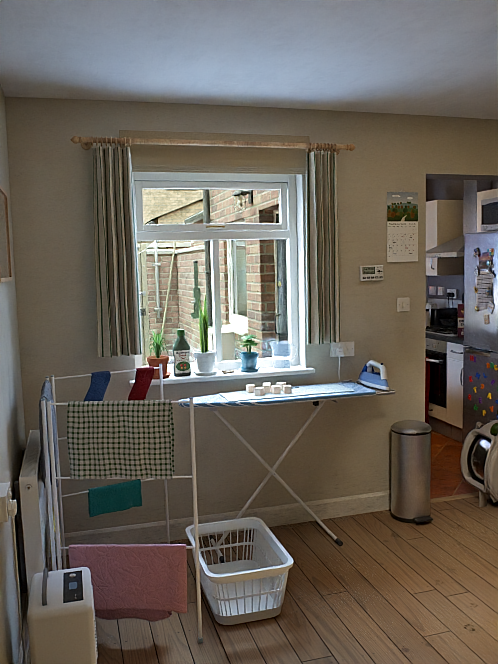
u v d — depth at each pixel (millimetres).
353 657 2500
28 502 2523
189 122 3452
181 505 3651
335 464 3899
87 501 3498
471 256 4971
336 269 3637
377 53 2684
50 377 3380
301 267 3754
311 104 3527
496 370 4750
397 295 3905
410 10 2224
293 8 2189
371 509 3983
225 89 3185
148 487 3587
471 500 4128
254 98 3372
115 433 2529
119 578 2591
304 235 3699
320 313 3649
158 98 3319
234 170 3516
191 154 3428
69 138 3289
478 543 3490
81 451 2540
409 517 3790
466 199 5789
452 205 6043
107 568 2589
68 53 2580
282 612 2848
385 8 2203
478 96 3416
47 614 2019
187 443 3625
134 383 3355
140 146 3355
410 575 3155
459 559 3308
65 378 3402
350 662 2468
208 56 2674
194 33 2403
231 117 3513
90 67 2771
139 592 2594
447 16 2283
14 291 3207
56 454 2770
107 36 2405
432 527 3724
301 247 3736
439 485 4428
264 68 2859
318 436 3849
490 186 5677
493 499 3911
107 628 2748
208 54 2649
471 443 4111
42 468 2704
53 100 3248
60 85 3026
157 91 3186
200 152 3441
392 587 3042
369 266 3804
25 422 3366
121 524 3564
